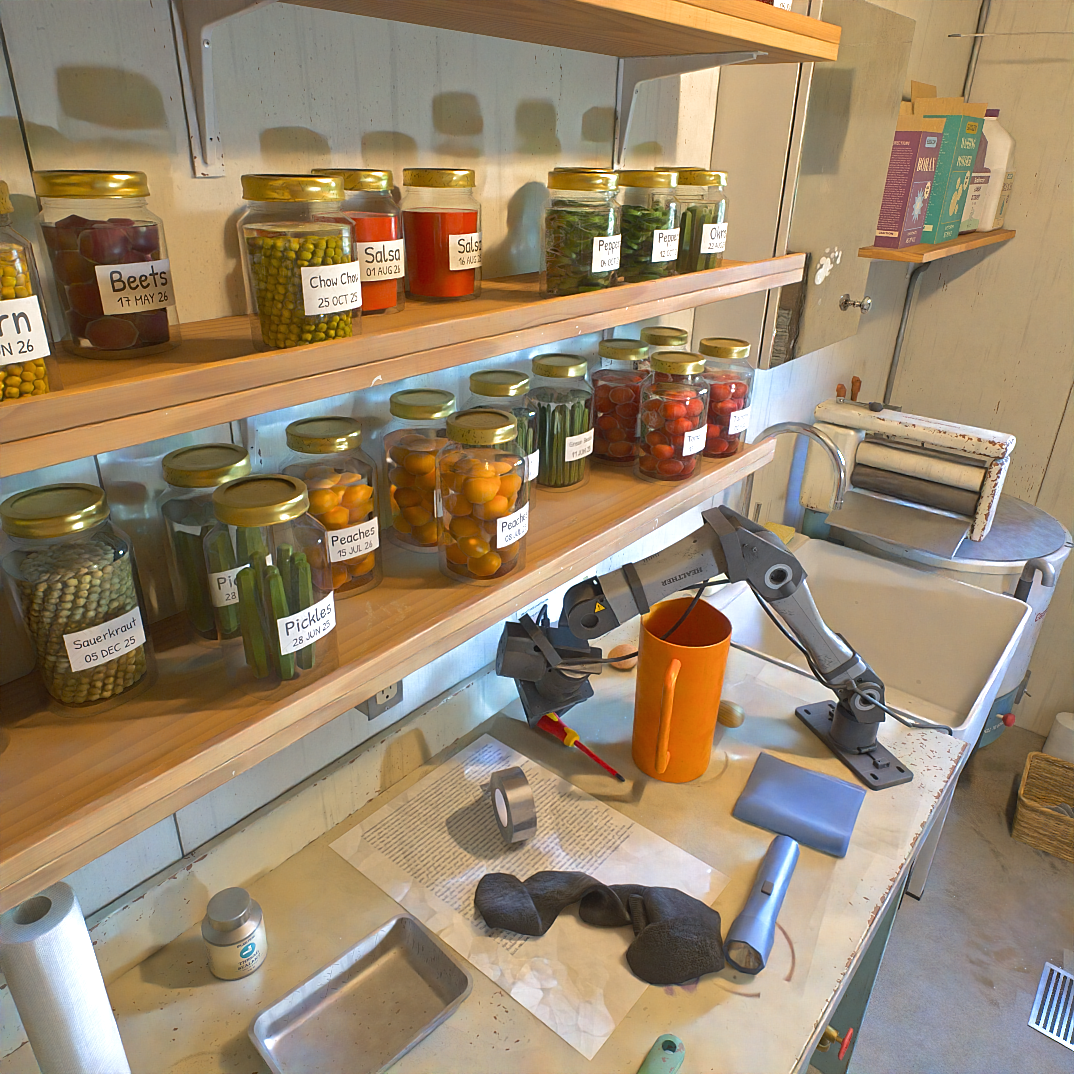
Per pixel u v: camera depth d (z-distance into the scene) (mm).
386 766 1130
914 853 1078
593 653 1126
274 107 750
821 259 1437
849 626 1975
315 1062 806
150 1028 834
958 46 2113
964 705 1849
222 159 723
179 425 517
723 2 840
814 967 914
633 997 875
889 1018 1783
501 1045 826
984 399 2460
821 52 1037
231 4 624
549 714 1258
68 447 469
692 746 1144
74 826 543
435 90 883
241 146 737
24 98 601
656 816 1114
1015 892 2096
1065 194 2178
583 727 1281
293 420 866
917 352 2538
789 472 2068
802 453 2101
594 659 1114
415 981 886
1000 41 2162
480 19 791
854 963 920
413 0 694
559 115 1043
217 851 936
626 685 1383
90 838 556
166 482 776
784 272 1144
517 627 1110
